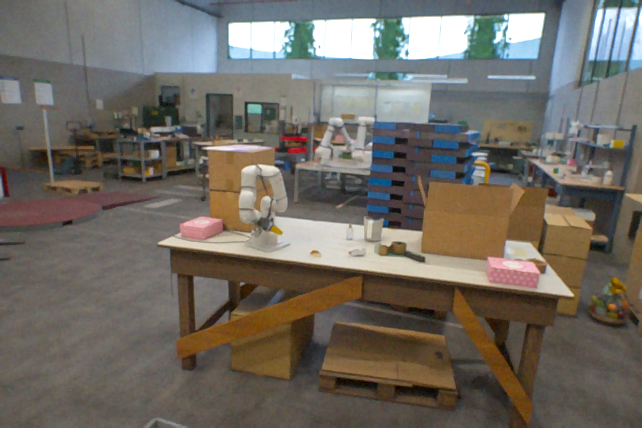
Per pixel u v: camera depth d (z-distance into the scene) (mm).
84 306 3376
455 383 2613
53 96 10482
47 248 4664
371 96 11298
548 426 2280
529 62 12943
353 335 2827
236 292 3175
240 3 15810
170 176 9863
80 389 2397
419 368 2494
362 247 2474
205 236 2481
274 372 2567
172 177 9737
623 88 5731
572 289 3571
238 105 12755
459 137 3109
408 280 2120
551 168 7072
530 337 2069
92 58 11375
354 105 11508
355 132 11666
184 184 8923
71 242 4900
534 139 13354
